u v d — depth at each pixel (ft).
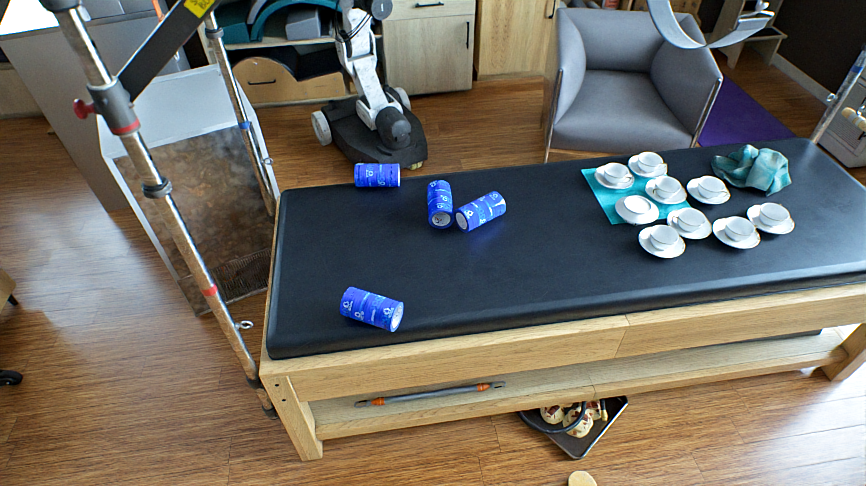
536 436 5.928
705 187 5.640
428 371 4.795
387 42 10.221
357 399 5.718
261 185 5.735
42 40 6.826
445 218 5.348
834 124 9.438
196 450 5.866
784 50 11.874
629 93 8.153
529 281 4.802
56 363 6.698
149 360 6.711
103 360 6.720
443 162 9.652
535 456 5.767
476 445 5.863
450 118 10.724
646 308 4.772
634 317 4.760
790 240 5.132
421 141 9.179
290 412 4.914
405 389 5.796
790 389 6.299
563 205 5.549
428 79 10.920
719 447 5.810
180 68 7.911
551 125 7.929
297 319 4.530
